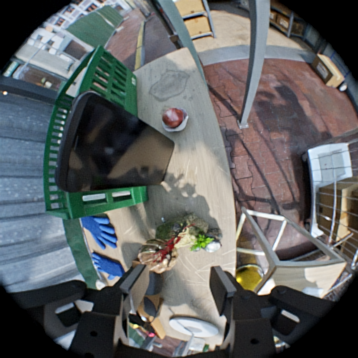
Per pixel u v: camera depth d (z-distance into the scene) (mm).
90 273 1404
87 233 388
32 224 202
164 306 249
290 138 736
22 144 187
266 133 834
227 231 196
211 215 209
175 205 236
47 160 233
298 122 680
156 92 257
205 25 714
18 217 154
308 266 139
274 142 808
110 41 2356
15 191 158
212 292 56
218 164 205
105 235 305
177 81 235
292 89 649
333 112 405
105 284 344
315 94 503
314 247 550
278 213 790
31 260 141
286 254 704
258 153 874
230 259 190
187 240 184
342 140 390
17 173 175
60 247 288
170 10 114
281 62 625
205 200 213
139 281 54
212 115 207
